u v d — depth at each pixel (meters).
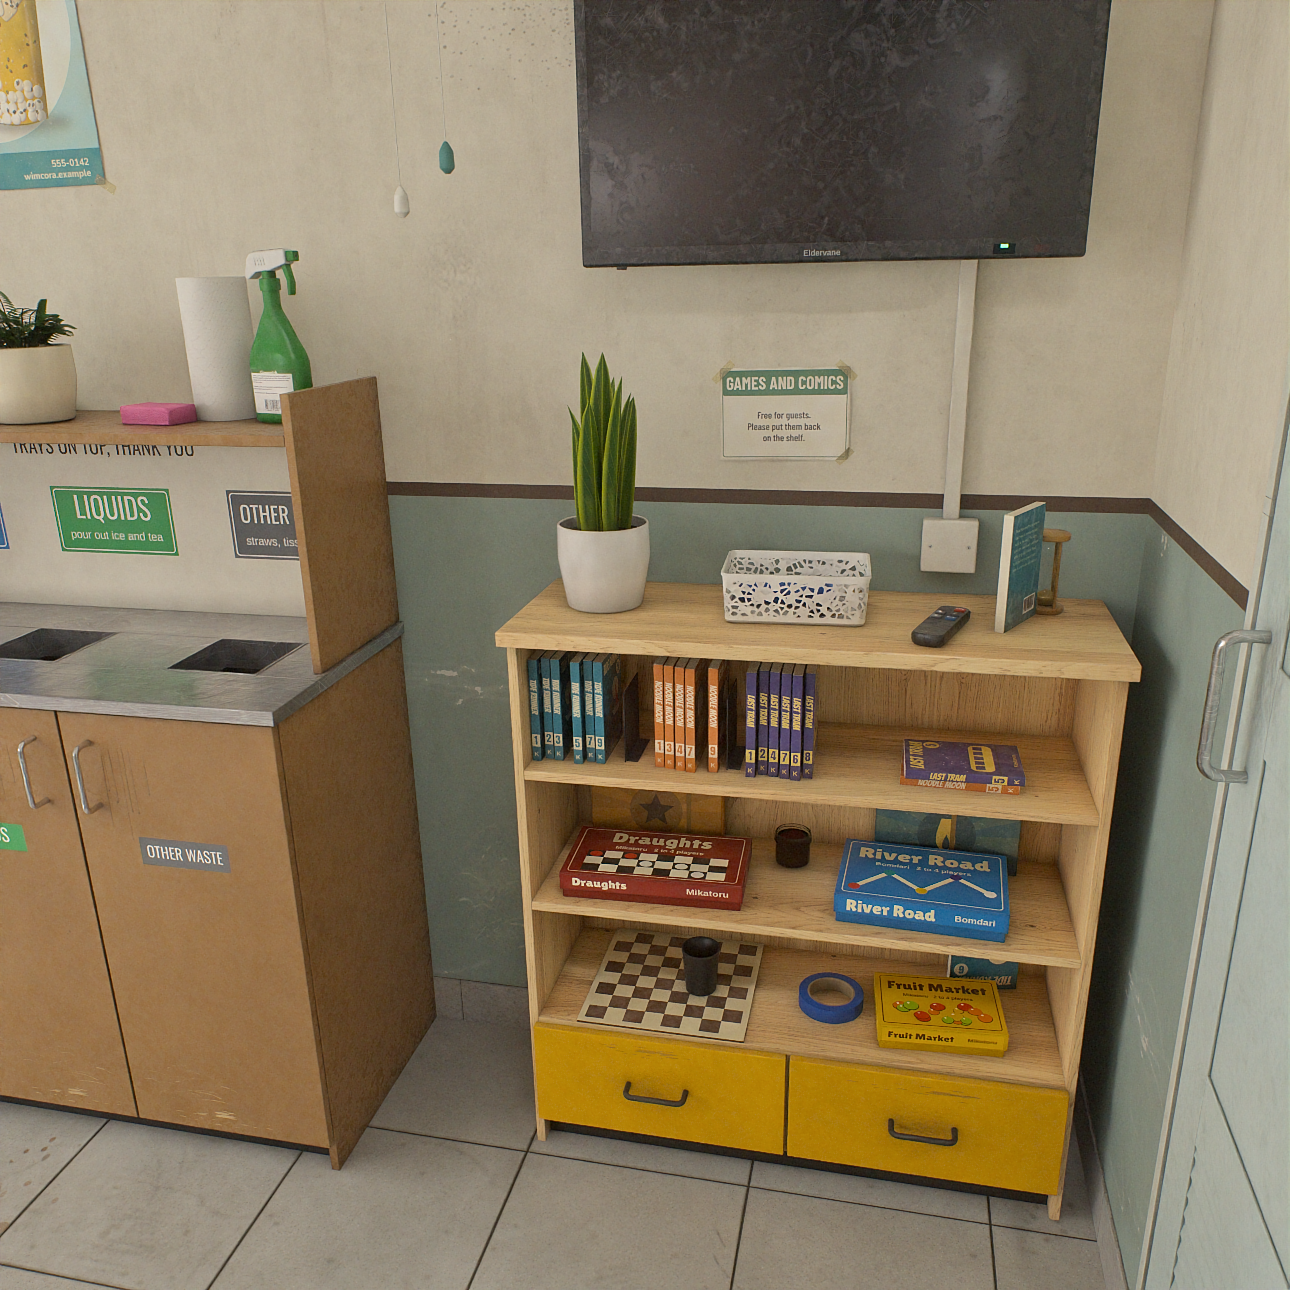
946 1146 1.798
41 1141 2.030
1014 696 1.851
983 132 1.517
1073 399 1.693
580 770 1.764
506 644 1.673
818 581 1.642
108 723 1.722
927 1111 1.785
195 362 1.835
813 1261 1.752
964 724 1.885
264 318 1.770
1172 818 1.484
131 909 1.835
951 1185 1.877
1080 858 1.714
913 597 1.806
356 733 1.921
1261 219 1.246
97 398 2.062
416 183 1.807
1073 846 1.780
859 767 1.755
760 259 1.633
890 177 1.560
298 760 1.734
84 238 1.966
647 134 1.612
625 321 1.804
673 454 1.857
